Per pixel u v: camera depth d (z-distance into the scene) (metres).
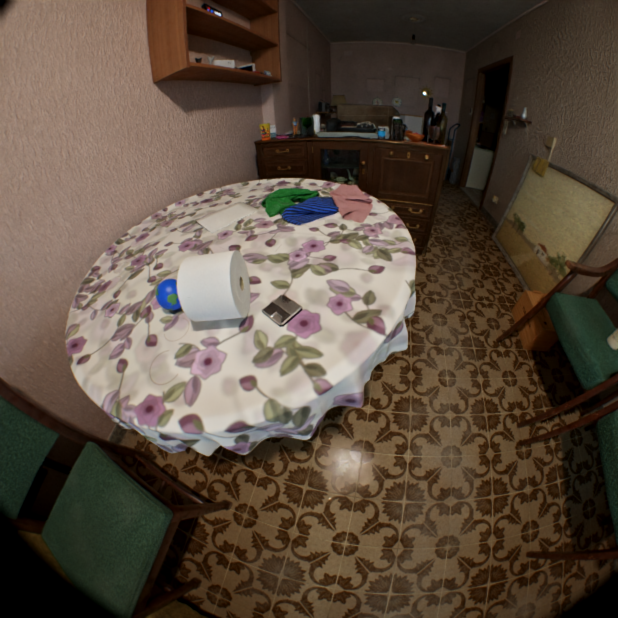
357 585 0.263
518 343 1.065
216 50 0.914
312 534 0.437
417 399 0.891
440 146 1.242
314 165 1.506
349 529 0.455
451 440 0.712
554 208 1.202
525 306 1.115
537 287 1.303
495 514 0.402
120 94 0.508
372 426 0.805
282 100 1.722
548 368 0.889
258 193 0.950
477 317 1.262
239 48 1.094
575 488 0.337
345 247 0.586
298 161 1.507
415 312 1.328
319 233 0.646
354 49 3.006
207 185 1.229
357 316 0.402
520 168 1.706
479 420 0.760
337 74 3.373
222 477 0.583
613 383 0.352
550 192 1.248
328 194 0.909
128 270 0.507
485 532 0.353
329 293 0.451
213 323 0.381
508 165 1.931
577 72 0.693
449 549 0.335
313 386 0.286
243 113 1.402
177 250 0.587
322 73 2.942
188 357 0.317
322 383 0.291
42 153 0.291
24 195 0.263
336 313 0.409
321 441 0.754
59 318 0.421
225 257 0.343
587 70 0.600
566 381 0.791
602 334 0.544
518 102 1.546
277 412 0.256
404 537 0.411
